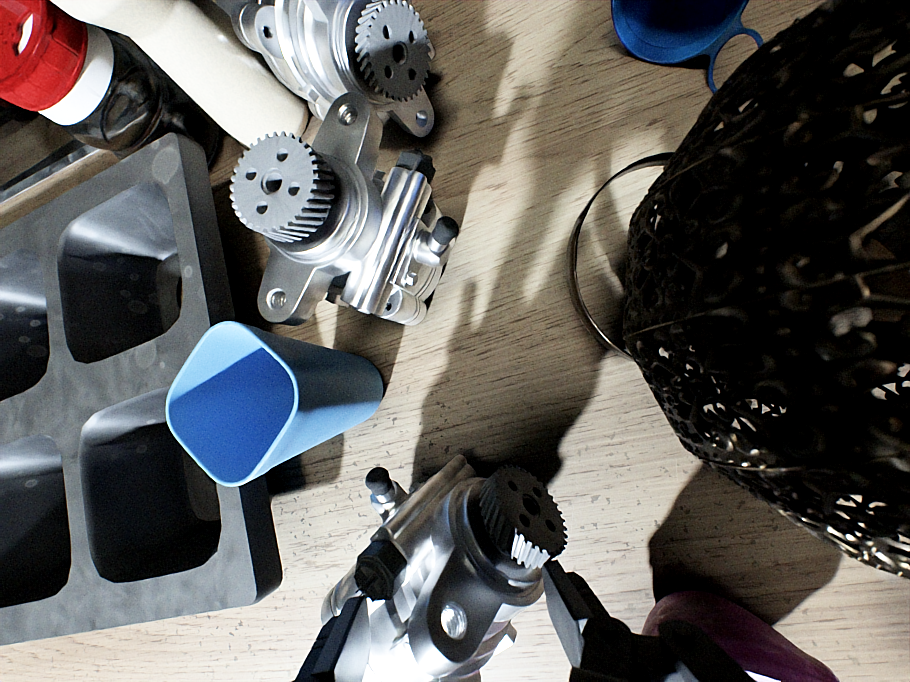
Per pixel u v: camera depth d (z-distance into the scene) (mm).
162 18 179
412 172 155
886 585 165
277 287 155
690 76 203
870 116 180
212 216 230
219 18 199
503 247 223
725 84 108
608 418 200
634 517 193
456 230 156
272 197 130
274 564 198
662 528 189
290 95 243
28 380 297
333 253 151
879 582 165
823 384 69
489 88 234
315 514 243
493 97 233
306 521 244
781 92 78
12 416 246
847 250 63
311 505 244
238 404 183
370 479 154
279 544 248
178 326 214
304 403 141
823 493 79
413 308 208
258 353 180
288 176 129
